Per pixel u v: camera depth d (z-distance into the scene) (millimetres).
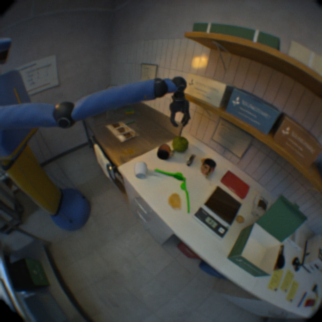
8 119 215
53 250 769
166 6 543
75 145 1901
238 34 281
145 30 813
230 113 512
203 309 584
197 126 953
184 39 655
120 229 1195
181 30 623
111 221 1241
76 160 1791
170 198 647
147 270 912
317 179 266
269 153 610
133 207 1052
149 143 1009
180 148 887
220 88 491
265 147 619
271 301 177
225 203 590
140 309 568
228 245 472
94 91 1625
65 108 365
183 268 961
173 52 776
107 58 1412
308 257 261
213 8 383
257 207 614
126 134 950
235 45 334
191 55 697
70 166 1678
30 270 298
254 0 190
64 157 1783
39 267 424
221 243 481
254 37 246
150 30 782
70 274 655
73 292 511
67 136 1692
